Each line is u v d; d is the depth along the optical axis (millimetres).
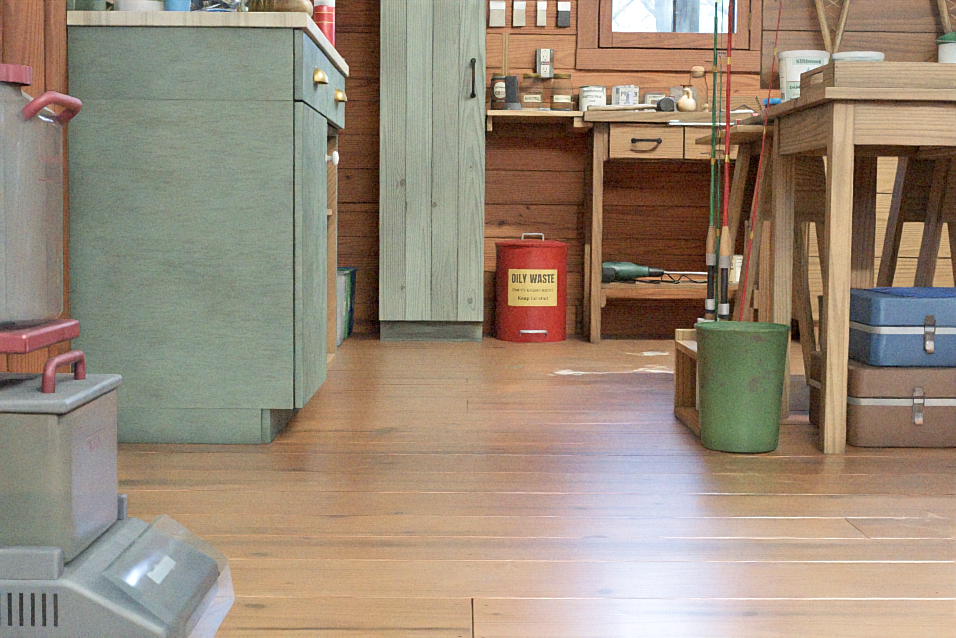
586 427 3089
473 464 2619
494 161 5464
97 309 2797
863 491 2389
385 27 5010
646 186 5481
